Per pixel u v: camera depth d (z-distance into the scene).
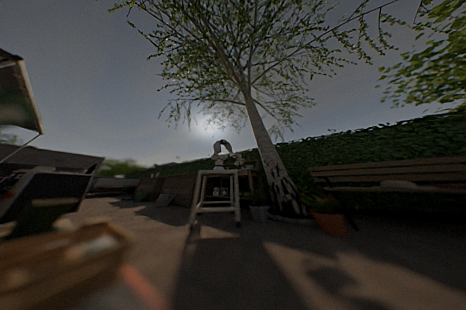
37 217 0.587
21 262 0.394
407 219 0.990
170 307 0.298
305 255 0.509
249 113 2.149
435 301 0.307
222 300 0.315
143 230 0.804
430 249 0.545
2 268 0.368
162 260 0.483
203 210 0.876
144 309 0.220
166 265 0.453
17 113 0.396
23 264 0.396
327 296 0.323
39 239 0.432
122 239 0.449
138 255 0.519
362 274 0.400
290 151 1.919
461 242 0.606
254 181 2.015
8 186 2.449
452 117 1.163
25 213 0.631
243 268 0.434
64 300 0.294
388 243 0.603
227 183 2.333
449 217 0.997
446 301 0.307
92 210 1.462
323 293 0.332
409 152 1.213
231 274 0.405
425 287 0.348
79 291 0.316
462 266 0.433
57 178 0.945
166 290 0.346
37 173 0.854
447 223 0.888
